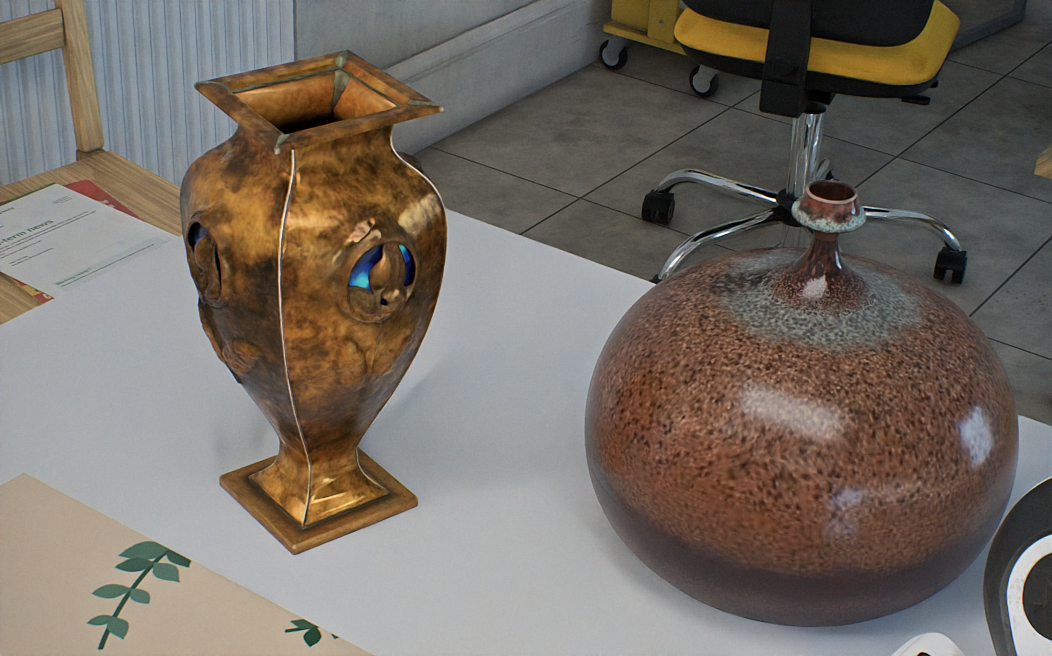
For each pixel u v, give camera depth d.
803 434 1.012
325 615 1.078
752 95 4.064
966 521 1.046
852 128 3.930
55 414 1.251
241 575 1.107
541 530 1.162
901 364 1.041
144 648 1.041
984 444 1.048
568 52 4.087
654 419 1.050
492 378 1.320
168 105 2.919
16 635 1.045
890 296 1.093
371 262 1.032
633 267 3.322
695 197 3.591
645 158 3.741
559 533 1.160
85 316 1.369
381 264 1.029
